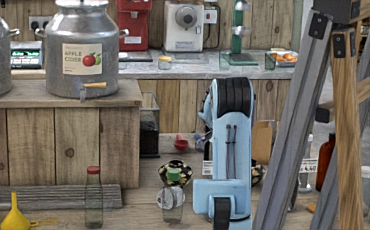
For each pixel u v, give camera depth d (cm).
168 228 218.7
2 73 232.3
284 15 467.1
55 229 214.9
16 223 211.7
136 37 438.5
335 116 129.0
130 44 439.3
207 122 213.4
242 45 469.3
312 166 246.2
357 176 130.6
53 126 235.4
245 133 176.3
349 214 132.2
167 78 404.8
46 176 240.5
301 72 129.9
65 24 228.8
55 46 230.2
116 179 244.5
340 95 127.5
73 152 239.2
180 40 440.0
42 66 408.2
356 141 129.4
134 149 242.0
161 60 407.3
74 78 231.1
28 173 239.3
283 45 473.4
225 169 176.4
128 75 401.0
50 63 233.9
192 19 427.6
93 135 238.3
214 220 148.1
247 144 177.3
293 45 476.8
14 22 443.2
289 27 470.1
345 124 128.3
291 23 469.5
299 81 130.6
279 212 139.8
